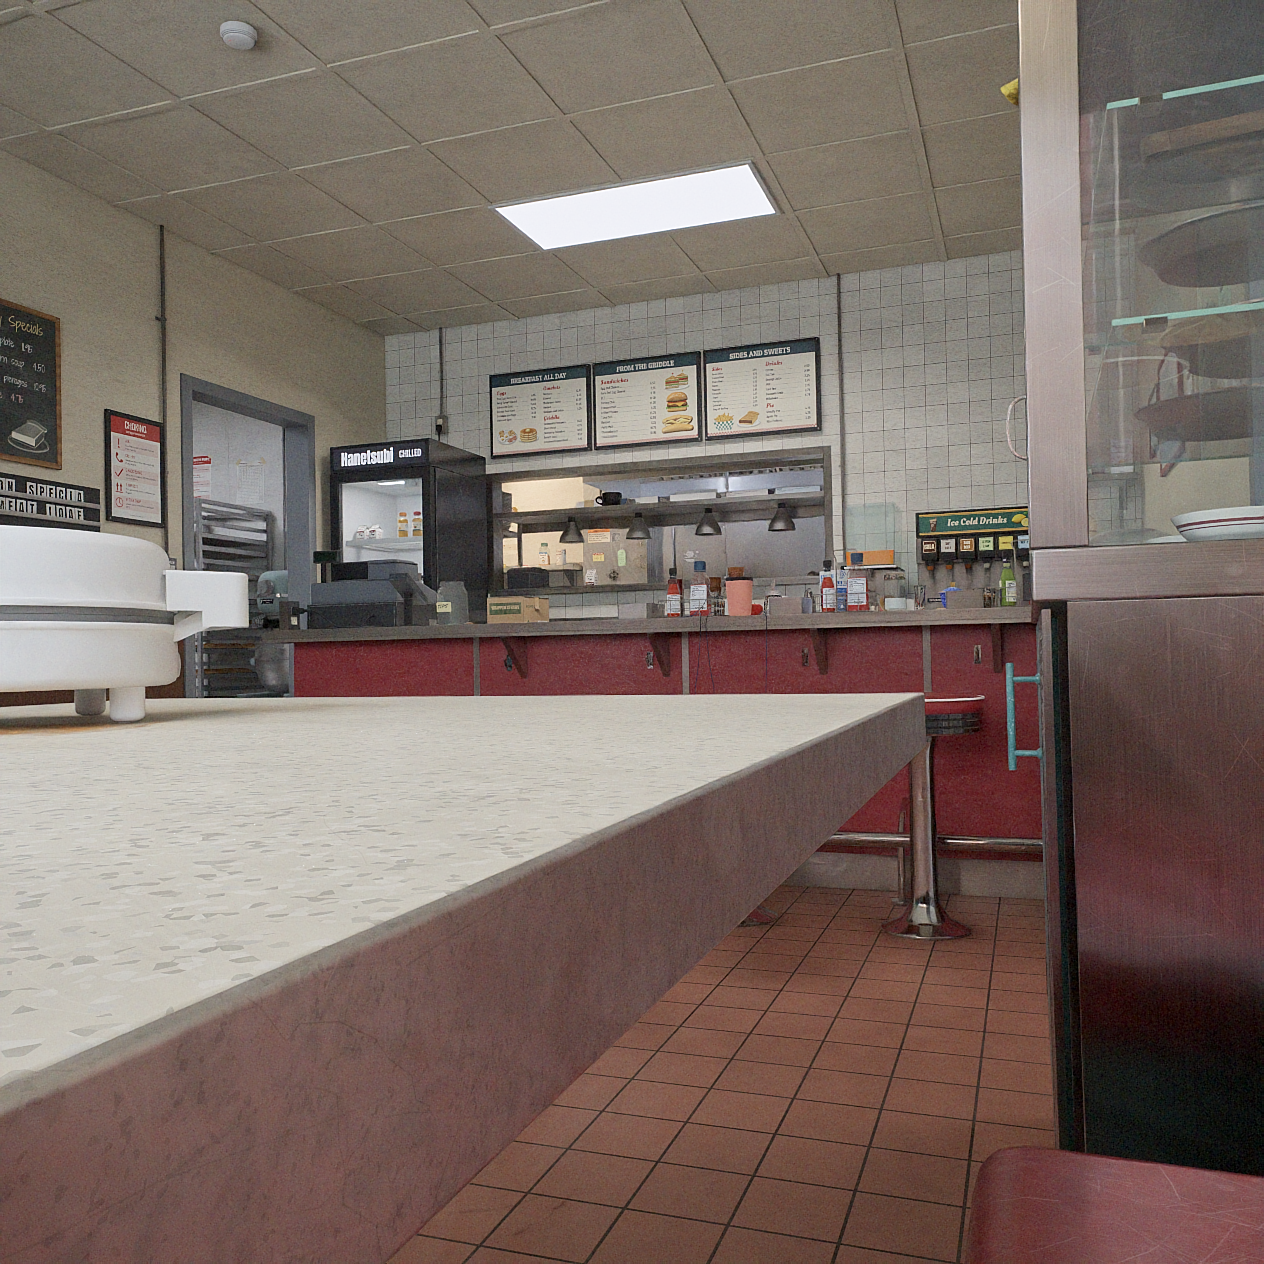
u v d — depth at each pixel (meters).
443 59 3.740
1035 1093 1.978
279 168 4.520
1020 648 3.499
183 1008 0.105
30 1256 0.086
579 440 6.399
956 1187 1.640
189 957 0.125
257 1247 0.111
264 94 3.952
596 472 6.403
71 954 0.128
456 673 4.179
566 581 9.852
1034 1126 1.843
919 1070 2.093
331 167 4.537
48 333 4.511
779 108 4.119
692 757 0.352
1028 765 3.486
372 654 4.305
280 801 0.263
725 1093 1.999
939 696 3.008
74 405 4.636
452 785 0.288
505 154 4.446
